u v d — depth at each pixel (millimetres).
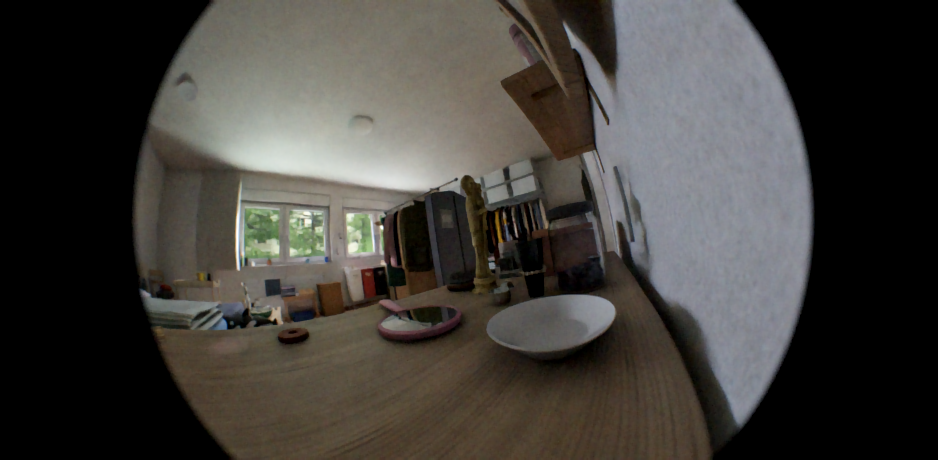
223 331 92
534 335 143
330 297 2392
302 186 2656
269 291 1777
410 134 2352
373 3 650
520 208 3616
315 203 2855
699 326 57
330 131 1817
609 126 244
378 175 3341
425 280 1986
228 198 1401
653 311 117
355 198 3578
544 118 376
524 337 143
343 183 3286
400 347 163
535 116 367
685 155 67
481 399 83
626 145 191
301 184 2643
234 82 533
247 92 727
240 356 69
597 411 51
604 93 192
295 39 621
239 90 641
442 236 1562
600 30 95
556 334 134
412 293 1823
